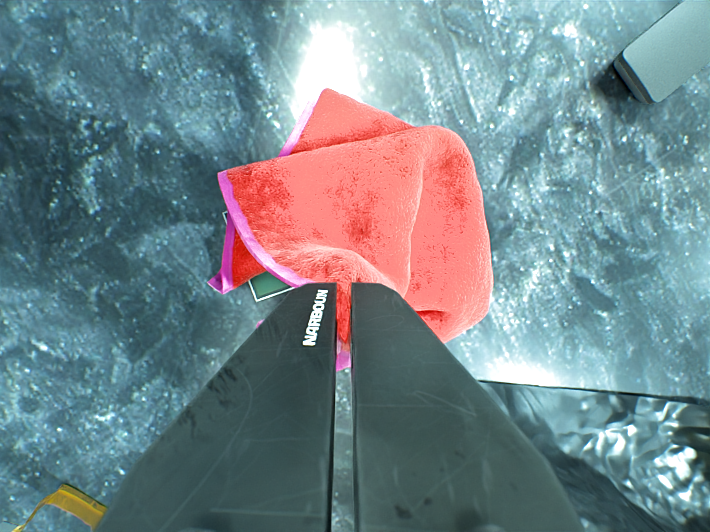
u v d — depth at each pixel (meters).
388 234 0.148
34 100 0.168
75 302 0.176
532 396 0.190
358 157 0.150
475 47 0.176
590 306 0.190
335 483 0.191
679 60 0.163
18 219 0.172
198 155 0.174
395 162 0.145
